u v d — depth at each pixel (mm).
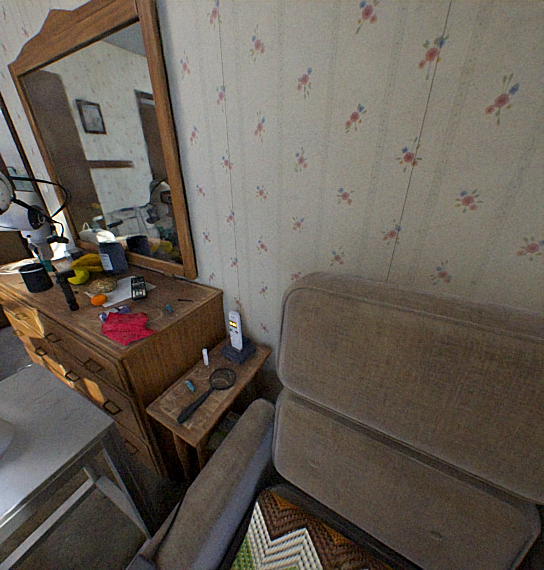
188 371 887
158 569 435
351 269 721
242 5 601
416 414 408
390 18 481
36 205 909
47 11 940
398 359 403
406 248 625
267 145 705
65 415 589
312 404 575
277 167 715
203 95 746
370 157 588
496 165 485
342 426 535
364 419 465
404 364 400
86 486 965
